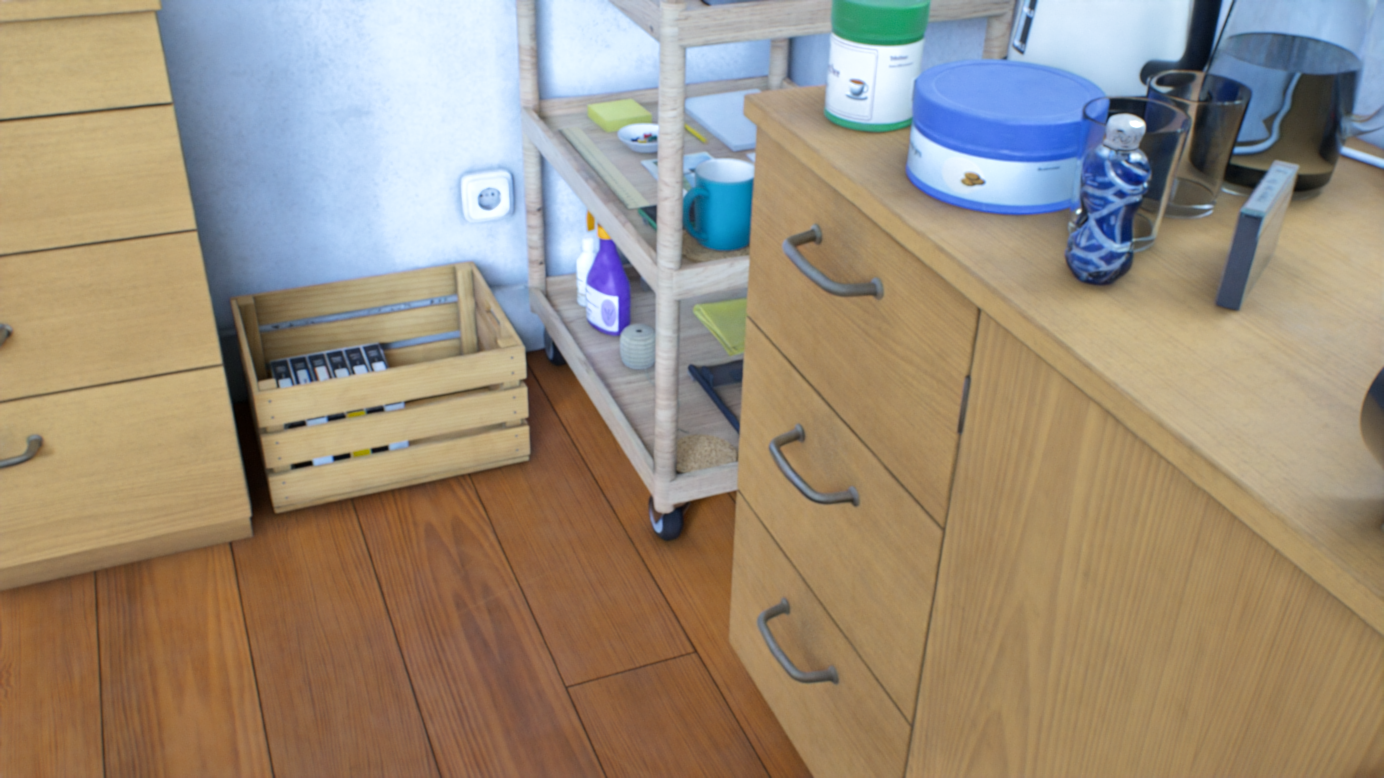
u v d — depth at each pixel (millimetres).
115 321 1565
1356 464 738
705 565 1823
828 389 1205
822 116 1185
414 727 1556
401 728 1554
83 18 1388
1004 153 988
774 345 1305
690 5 1508
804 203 1180
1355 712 688
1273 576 725
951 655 1081
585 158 1913
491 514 1907
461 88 2034
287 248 2053
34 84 1401
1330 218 1025
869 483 1163
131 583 1758
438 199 2111
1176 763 834
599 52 2093
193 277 1575
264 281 2066
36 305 1519
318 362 2028
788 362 1278
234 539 1838
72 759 1500
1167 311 886
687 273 1582
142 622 1695
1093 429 850
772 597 1431
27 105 1409
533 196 2108
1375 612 649
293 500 1883
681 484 1748
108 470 1657
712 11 1423
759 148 1248
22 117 1423
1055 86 1047
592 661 1658
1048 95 1028
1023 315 879
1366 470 733
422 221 2119
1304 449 749
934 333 1012
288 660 1644
